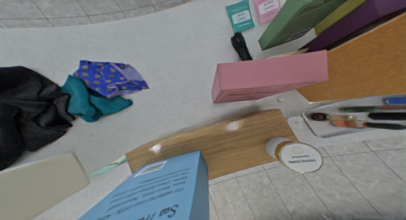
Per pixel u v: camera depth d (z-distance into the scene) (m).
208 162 0.250
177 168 0.186
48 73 0.353
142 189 0.155
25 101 0.313
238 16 0.352
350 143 1.078
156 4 1.150
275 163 1.069
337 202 1.055
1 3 1.144
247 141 0.252
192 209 0.106
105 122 0.346
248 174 1.064
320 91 0.298
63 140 0.343
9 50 0.356
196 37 0.359
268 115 0.255
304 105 0.346
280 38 0.318
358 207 1.055
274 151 0.216
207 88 0.350
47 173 0.294
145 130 0.344
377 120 0.341
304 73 0.158
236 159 0.250
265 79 0.158
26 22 1.139
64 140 0.343
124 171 0.338
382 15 0.233
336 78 0.255
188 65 0.354
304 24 0.296
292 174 1.064
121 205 0.139
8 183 0.262
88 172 0.339
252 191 1.057
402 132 0.342
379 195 1.059
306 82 0.158
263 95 0.256
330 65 0.246
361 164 1.070
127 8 1.148
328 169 1.067
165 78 0.352
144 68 0.354
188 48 0.357
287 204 1.053
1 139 0.311
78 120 0.346
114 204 0.146
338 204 1.055
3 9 1.142
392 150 1.076
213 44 0.357
